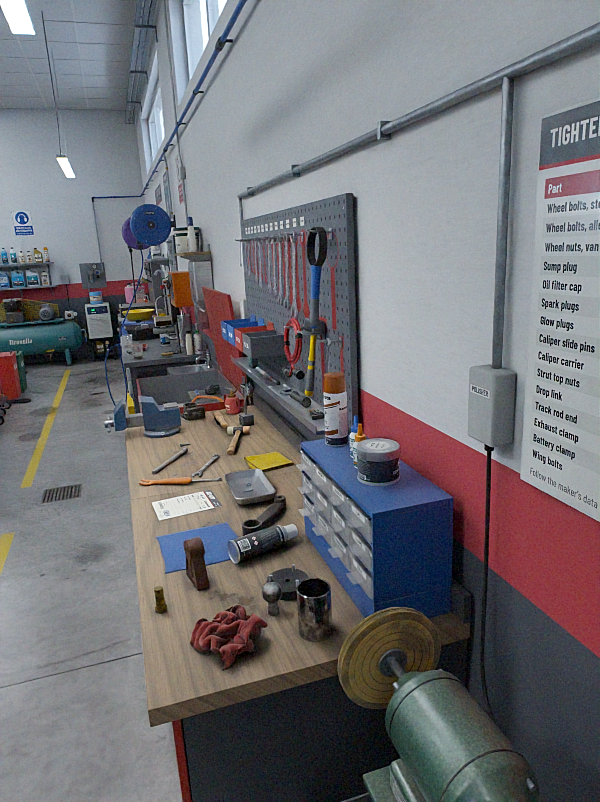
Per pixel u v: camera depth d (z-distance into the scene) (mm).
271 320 2497
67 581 3154
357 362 1723
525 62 873
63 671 2469
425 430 1375
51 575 3222
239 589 1435
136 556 1618
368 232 1536
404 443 1492
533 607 1067
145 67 6652
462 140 1092
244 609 1288
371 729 1266
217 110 3170
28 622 2816
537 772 1121
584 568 928
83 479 4587
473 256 1105
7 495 4353
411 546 1225
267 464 2222
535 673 1087
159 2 4832
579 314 848
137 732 2134
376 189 1459
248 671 1156
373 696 1025
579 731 990
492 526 1160
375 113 1412
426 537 1232
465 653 1298
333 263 1714
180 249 4236
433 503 1216
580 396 867
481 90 989
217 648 1176
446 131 1137
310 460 1638
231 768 1174
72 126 9105
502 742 774
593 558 907
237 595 1411
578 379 867
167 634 1281
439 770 760
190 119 4079
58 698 2320
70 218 9406
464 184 1103
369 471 1303
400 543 1214
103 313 9495
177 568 1541
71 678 2426
